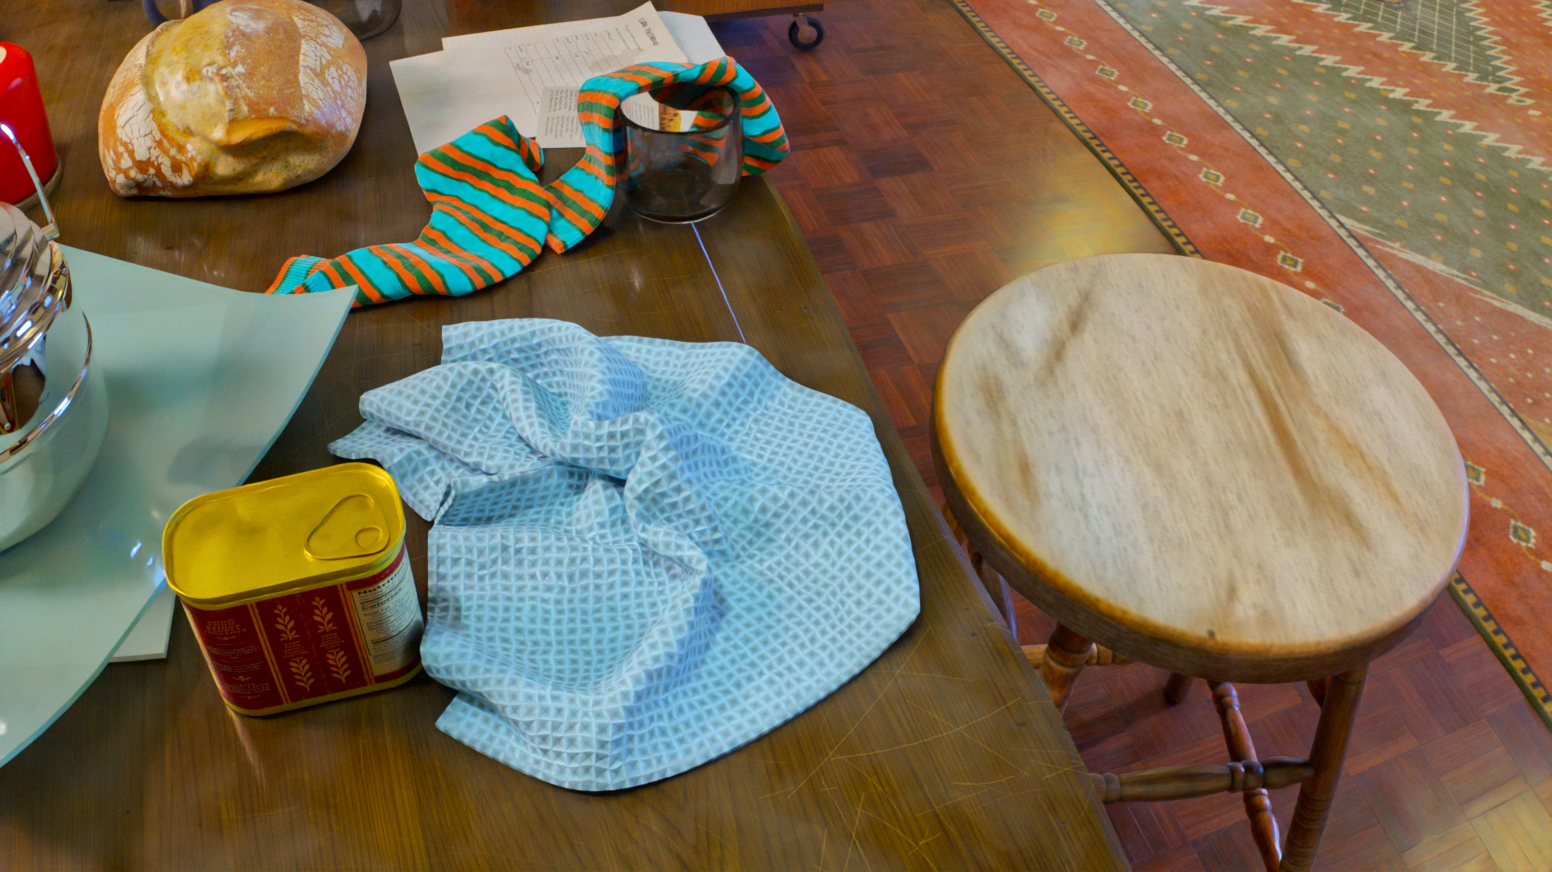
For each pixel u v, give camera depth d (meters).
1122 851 0.521
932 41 2.657
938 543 0.638
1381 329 2.044
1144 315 1.026
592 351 0.645
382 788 0.519
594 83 0.807
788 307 0.763
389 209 0.815
